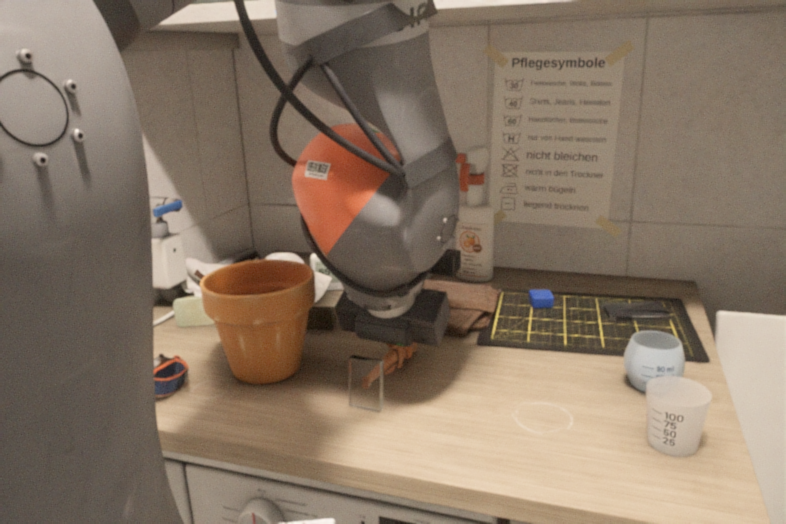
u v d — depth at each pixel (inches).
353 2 19.60
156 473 12.52
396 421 27.89
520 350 34.02
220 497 30.03
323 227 24.53
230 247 50.64
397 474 24.45
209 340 36.55
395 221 23.48
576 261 45.34
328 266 26.23
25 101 7.81
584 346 33.91
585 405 28.61
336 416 28.44
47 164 8.06
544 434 26.58
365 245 24.16
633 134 41.55
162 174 42.36
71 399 9.41
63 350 8.96
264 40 47.88
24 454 9.12
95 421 10.02
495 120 44.08
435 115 22.58
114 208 9.15
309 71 21.23
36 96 7.92
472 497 23.62
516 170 44.67
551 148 43.44
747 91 38.72
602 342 34.29
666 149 41.18
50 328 8.66
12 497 9.28
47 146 8.04
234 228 51.00
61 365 9.02
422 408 28.83
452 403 29.15
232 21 32.85
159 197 39.27
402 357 32.38
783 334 36.12
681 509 22.04
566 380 30.80
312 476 25.86
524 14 36.24
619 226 43.63
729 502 22.30
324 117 48.22
